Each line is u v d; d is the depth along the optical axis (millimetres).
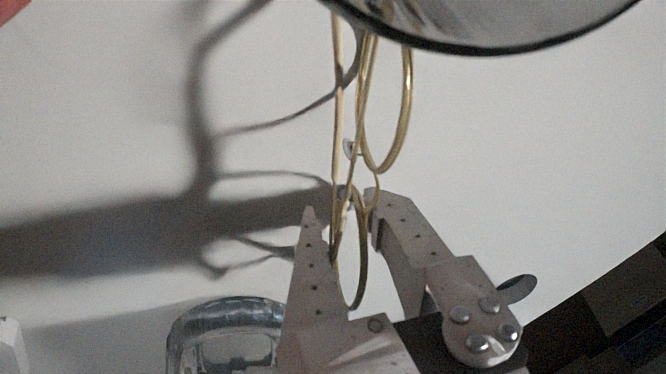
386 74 169
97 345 246
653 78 191
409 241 170
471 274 145
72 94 152
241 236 210
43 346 240
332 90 170
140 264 210
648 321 1621
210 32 148
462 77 176
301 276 160
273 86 165
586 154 215
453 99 181
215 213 198
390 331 134
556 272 278
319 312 149
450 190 214
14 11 79
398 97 177
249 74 160
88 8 134
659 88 195
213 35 149
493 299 136
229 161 182
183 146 174
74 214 185
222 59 155
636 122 207
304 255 168
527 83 182
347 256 231
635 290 1714
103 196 182
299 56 159
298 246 171
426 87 176
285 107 171
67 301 219
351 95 173
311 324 144
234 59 156
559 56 176
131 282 217
